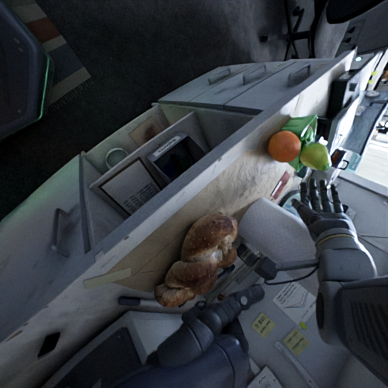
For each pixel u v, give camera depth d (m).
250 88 0.449
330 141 0.404
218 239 0.238
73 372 0.198
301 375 0.392
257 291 0.133
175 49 0.746
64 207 0.367
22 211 0.493
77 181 0.442
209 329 0.099
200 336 0.092
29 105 0.375
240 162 0.271
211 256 0.262
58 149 0.654
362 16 1.197
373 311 0.064
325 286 0.140
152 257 0.248
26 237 0.349
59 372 0.218
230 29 0.848
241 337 0.100
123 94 0.720
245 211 0.375
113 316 0.263
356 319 0.078
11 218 0.499
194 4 0.669
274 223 0.329
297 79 0.398
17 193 0.609
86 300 0.204
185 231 0.268
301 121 0.283
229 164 0.257
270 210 0.353
